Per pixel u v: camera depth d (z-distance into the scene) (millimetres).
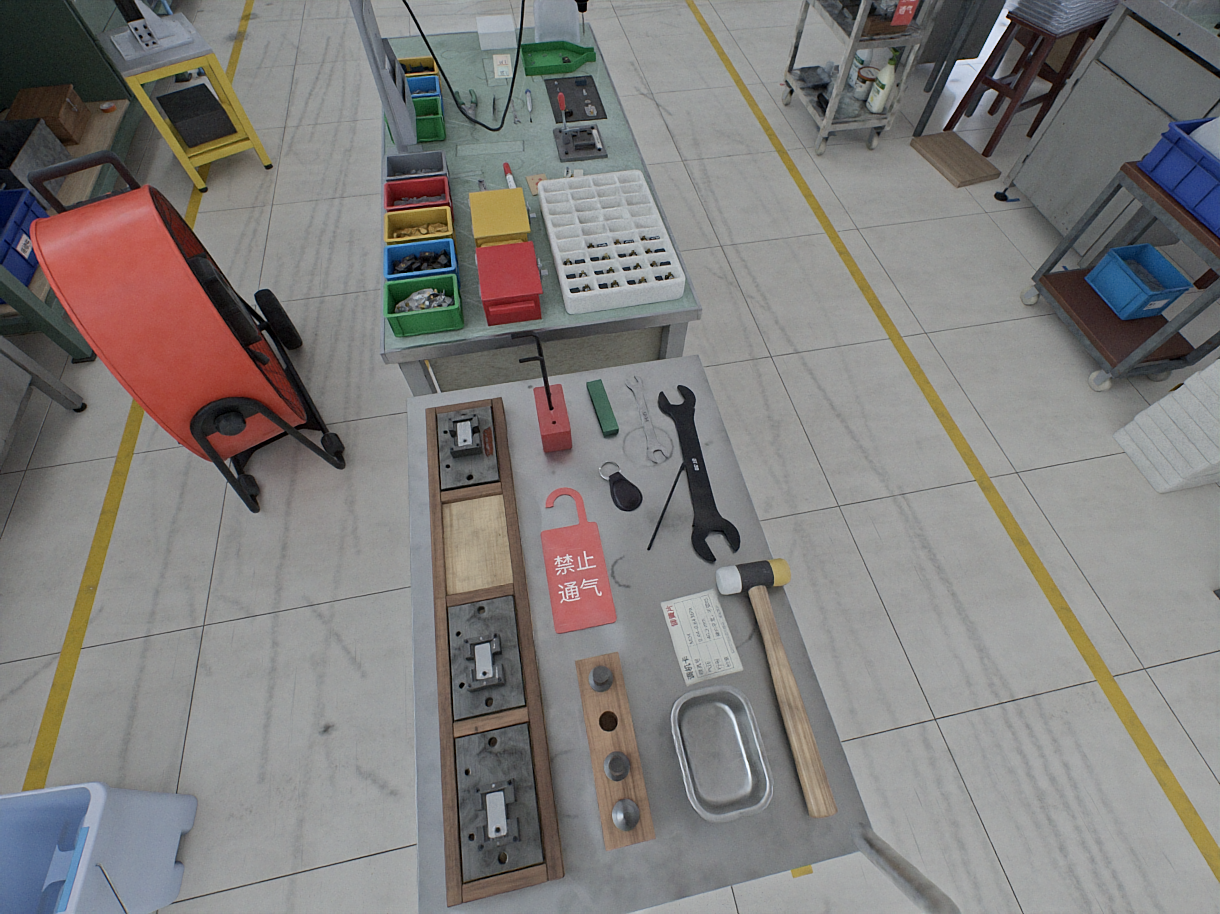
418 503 806
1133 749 1382
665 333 1176
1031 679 1462
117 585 1549
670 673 694
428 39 1614
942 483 1757
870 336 2069
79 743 1351
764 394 1923
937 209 2459
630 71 3024
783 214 2423
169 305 1181
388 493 1707
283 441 1795
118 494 1689
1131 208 1976
